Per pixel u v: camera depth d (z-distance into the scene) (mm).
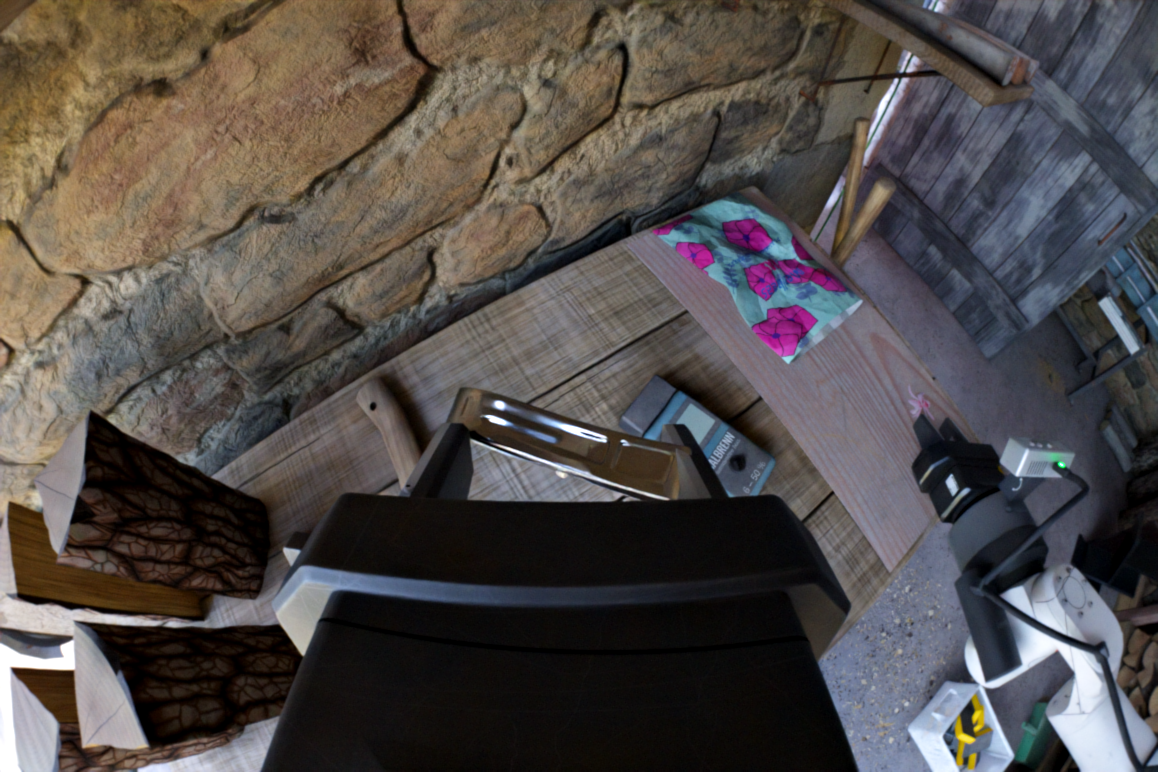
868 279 1587
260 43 166
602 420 438
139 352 256
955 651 976
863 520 397
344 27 191
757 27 369
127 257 202
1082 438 1308
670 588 68
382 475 407
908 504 403
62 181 128
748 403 451
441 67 270
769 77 468
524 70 313
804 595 69
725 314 494
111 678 110
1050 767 666
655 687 53
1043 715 758
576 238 537
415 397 442
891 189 486
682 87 400
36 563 145
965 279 1378
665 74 371
